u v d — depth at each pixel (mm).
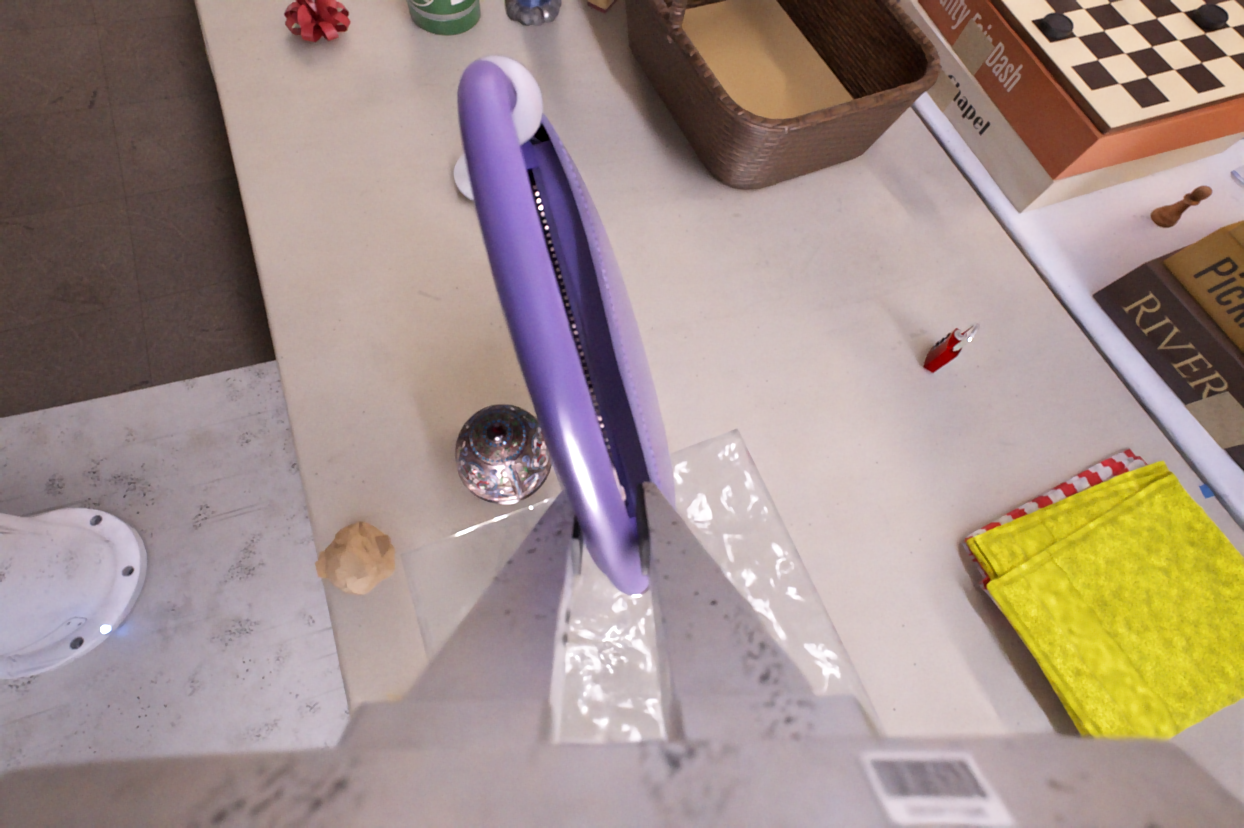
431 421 481
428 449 472
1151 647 441
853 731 79
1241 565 468
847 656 443
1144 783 62
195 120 1485
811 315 562
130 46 1554
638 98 652
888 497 497
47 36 1534
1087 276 618
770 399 522
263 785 60
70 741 431
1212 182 692
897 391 539
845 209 620
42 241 1310
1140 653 438
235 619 470
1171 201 674
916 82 552
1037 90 589
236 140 572
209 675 454
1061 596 449
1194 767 64
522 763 63
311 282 520
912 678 442
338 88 612
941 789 60
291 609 477
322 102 602
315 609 479
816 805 58
